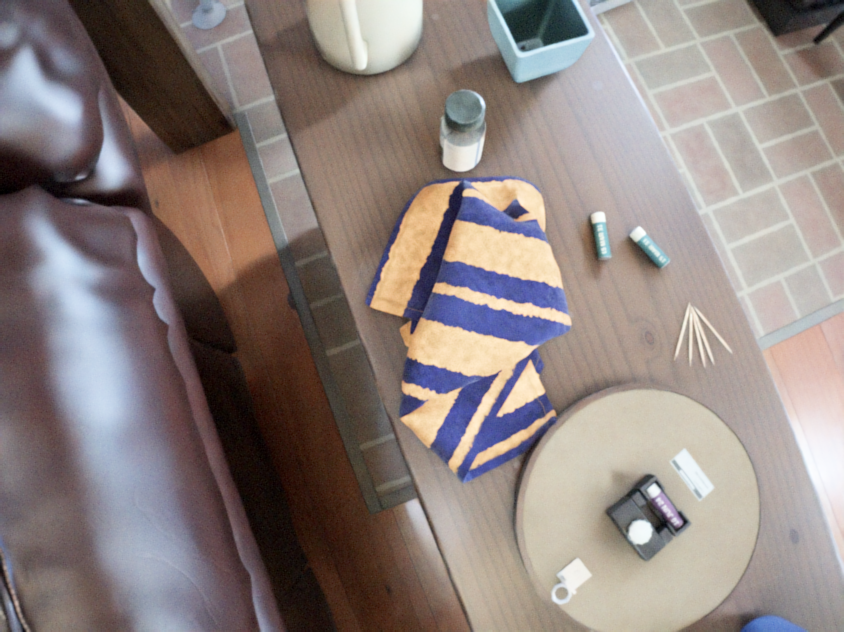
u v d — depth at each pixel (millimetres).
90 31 950
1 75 394
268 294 1380
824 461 1303
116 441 349
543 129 641
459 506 565
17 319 341
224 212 1420
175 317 484
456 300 555
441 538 559
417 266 598
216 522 394
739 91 1493
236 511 452
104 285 394
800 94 1495
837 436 1315
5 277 345
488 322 559
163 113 1270
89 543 316
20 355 331
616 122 644
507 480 570
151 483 357
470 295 557
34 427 324
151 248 490
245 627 374
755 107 1484
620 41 1518
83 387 348
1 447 314
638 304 604
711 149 1458
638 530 511
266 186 1429
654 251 601
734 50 1519
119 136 508
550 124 643
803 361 1351
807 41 1531
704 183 1439
